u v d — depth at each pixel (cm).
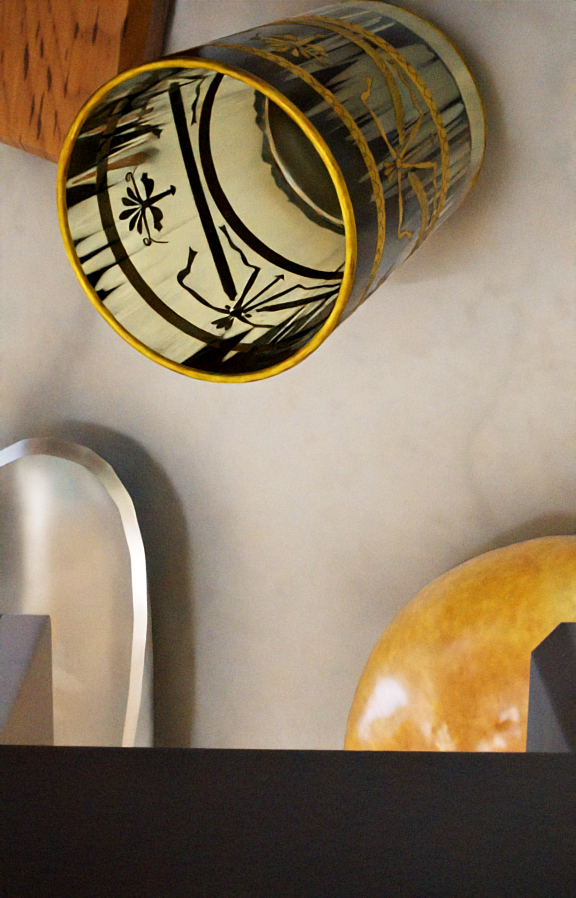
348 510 42.9
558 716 13.9
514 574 38.8
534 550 39.2
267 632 44.8
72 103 40.8
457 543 42.1
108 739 47.2
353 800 8.7
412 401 41.4
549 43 37.7
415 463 41.8
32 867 8.2
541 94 38.1
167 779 8.9
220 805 8.7
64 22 40.3
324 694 44.7
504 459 41.0
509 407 40.5
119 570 45.0
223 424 43.4
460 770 9.0
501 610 38.5
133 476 44.9
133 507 43.2
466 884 8.1
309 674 44.7
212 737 46.4
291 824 8.5
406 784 8.9
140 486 44.9
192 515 44.6
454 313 40.3
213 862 8.2
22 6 40.6
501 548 39.8
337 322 34.4
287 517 43.6
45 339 44.6
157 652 46.2
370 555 43.0
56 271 43.9
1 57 41.2
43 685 15.1
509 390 40.4
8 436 45.9
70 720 47.5
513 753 9.2
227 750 9.1
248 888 8.0
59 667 46.9
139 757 9.1
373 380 41.6
